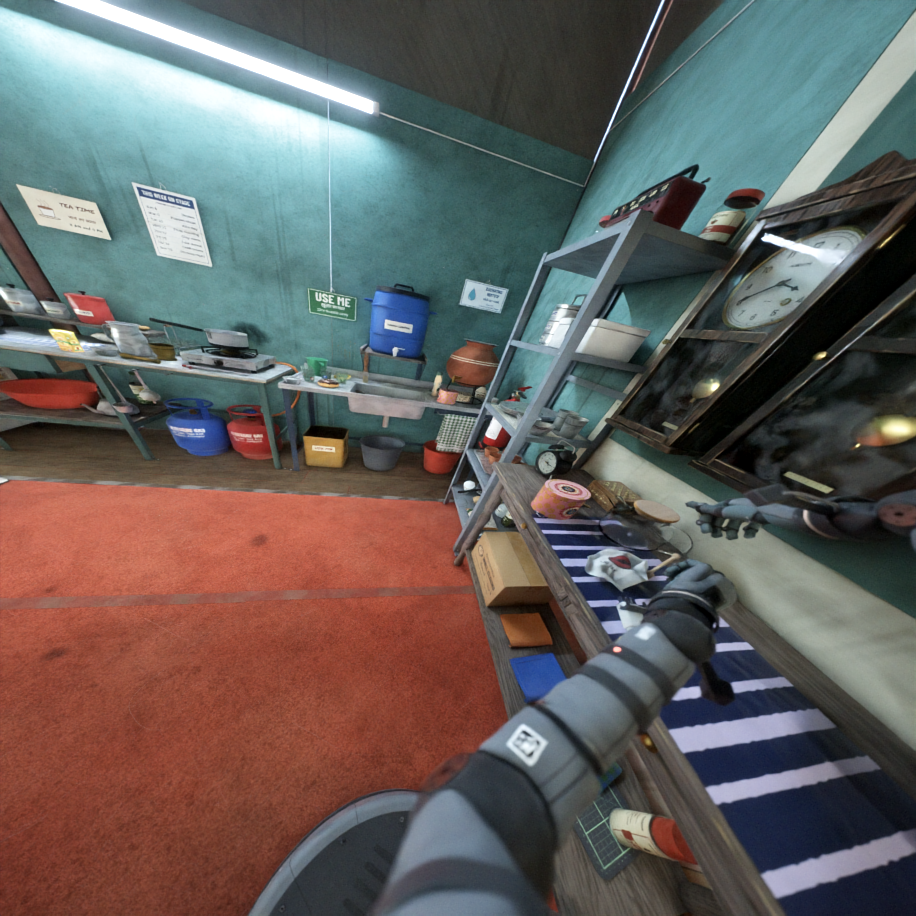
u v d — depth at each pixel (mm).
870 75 511
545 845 157
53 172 1154
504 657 862
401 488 1912
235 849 581
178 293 1484
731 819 280
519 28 1049
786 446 526
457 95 1141
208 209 1278
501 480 881
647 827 523
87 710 720
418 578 1273
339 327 1686
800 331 474
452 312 1696
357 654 949
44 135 1088
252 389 1898
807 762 335
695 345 681
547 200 1384
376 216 1356
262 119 1118
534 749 198
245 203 1277
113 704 738
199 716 747
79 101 1044
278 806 639
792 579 515
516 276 1599
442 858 119
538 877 145
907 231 384
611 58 1122
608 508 790
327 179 1253
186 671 826
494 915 98
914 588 392
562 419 1058
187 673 822
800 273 493
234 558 1194
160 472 1608
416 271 1530
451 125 1182
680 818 346
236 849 581
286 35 1007
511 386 1875
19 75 994
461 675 948
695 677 405
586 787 187
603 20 1059
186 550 1187
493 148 1242
